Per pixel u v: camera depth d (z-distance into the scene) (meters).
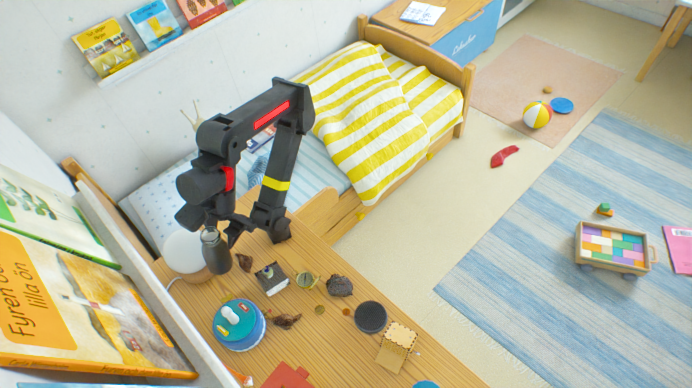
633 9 2.734
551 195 2.006
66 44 1.372
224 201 0.805
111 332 0.471
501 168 2.137
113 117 1.629
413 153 1.844
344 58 2.079
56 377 0.385
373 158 1.732
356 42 2.235
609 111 2.289
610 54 2.574
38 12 1.271
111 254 0.679
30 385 0.318
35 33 1.295
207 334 0.965
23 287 0.411
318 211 1.668
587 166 2.084
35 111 1.420
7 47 1.265
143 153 1.818
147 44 1.508
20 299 0.391
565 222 1.913
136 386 0.423
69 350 0.384
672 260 1.746
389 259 1.897
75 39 1.365
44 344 0.364
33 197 0.631
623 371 1.524
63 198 0.725
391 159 1.771
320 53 2.242
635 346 1.571
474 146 2.241
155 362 0.492
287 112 0.885
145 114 1.720
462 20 2.190
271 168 0.970
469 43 2.437
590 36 2.696
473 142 2.258
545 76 2.506
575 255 1.777
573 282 1.742
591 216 1.917
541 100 2.390
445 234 1.944
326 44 2.235
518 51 2.669
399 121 1.828
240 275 1.047
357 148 1.766
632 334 1.597
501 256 1.845
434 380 0.859
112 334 0.469
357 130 1.827
